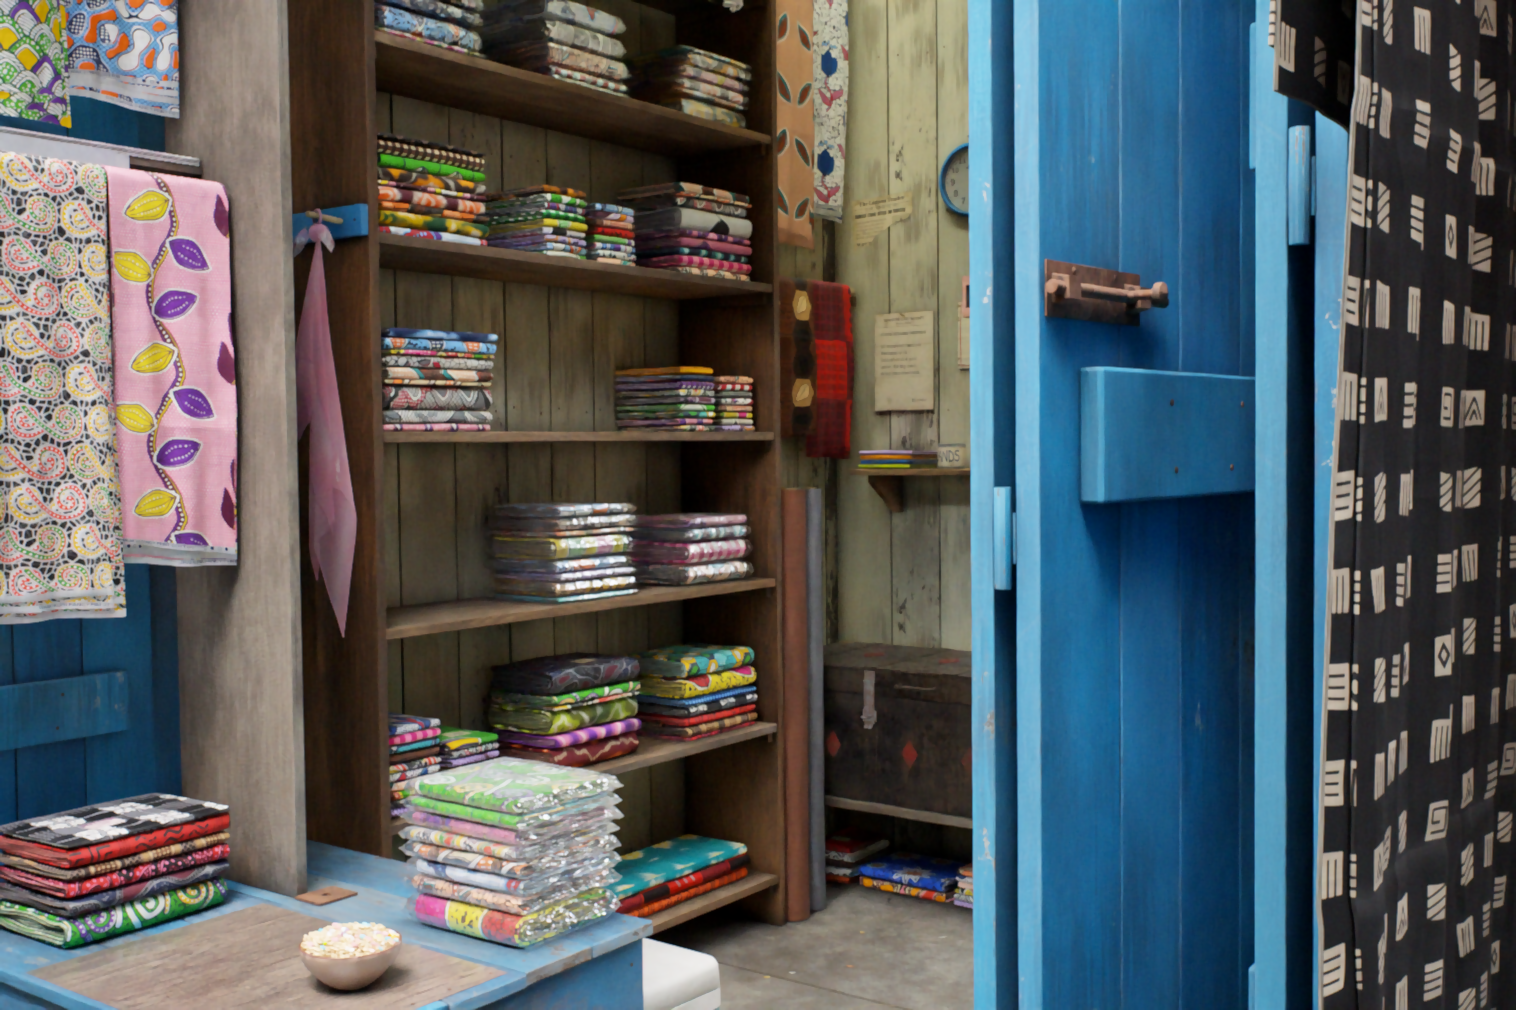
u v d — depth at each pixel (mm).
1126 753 1288
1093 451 1206
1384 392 667
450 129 3527
